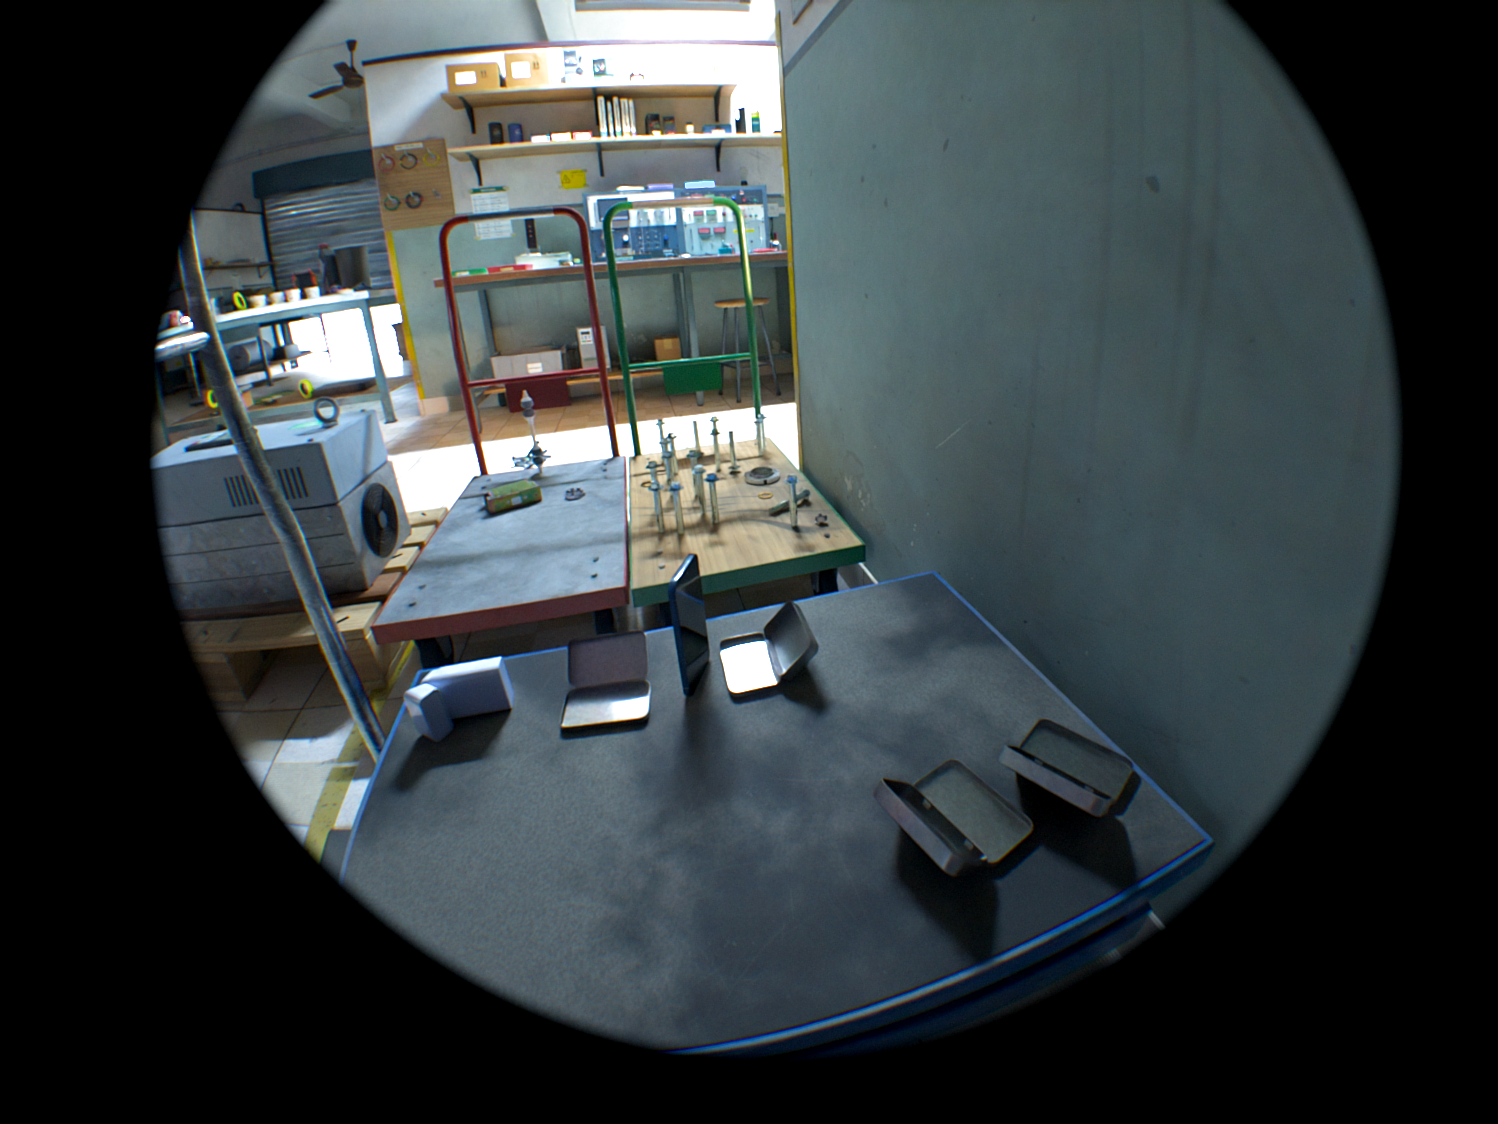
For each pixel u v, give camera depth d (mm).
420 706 506
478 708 558
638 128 3166
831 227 1079
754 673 616
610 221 1549
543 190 3127
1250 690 364
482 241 3114
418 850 403
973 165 621
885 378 936
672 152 3256
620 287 3398
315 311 2863
